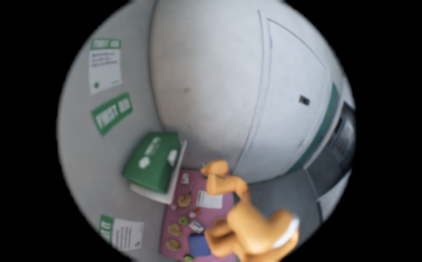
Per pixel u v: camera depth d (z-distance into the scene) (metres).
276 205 0.771
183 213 0.456
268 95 0.426
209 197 0.587
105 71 0.098
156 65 0.345
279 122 0.530
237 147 0.689
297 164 1.033
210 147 0.696
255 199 0.994
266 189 1.096
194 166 0.884
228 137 0.628
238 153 0.735
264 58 0.288
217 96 0.459
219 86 0.425
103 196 0.075
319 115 0.394
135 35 0.128
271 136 0.614
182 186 0.667
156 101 0.478
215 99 0.470
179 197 0.539
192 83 0.420
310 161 0.969
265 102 0.455
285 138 0.625
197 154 0.755
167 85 0.422
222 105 0.489
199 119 0.550
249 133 0.592
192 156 0.777
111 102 0.170
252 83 0.397
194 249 0.162
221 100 0.472
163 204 0.461
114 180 0.158
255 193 1.087
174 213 0.445
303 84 0.310
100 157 0.122
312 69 0.192
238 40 0.259
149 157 0.277
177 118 0.549
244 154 0.723
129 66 0.203
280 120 0.519
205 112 0.520
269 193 1.013
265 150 0.719
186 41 0.275
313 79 0.240
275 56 0.269
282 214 0.079
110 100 0.163
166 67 0.359
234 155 0.752
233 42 0.271
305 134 0.585
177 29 0.220
